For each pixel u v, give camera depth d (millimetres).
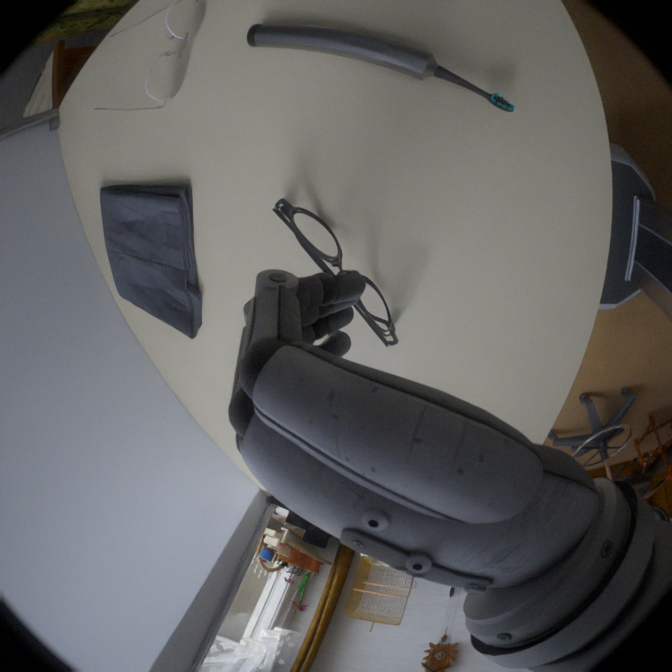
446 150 139
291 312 70
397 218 181
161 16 76
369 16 84
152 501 381
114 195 216
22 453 166
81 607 122
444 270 193
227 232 227
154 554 340
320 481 52
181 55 109
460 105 116
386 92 125
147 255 258
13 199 140
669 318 283
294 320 69
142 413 402
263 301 75
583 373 984
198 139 174
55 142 175
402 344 247
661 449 644
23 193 155
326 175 175
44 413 220
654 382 779
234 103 149
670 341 614
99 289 328
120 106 152
